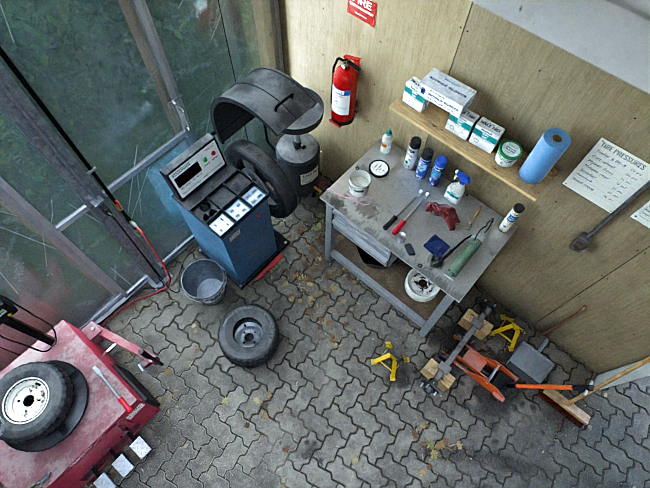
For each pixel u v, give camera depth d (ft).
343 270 11.337
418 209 8.718
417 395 10.011
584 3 1.852
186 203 9.037
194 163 8.750
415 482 9.245
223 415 9.748
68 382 7.958
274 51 9.932
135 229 8.948
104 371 8.583
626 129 5.921
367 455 9.465
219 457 9.391
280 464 9.347
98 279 9.782
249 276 11.073
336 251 10.835
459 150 7.235
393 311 10.872
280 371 10.187
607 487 9.278
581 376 10.270
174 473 9.236
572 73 5.891
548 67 6.053
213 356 10.309
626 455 9.575
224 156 9.925
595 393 10.120
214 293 10.053
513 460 9.465
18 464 7.857
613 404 10.010
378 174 9.023
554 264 8.692
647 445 9.649
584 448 9.597
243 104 7.435
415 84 7.300
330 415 9.790
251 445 9.496
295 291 11.053
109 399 8.360
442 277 8.089
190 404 9.836
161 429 9.601
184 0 11.841
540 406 9.966
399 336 10.604
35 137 6.227
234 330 10.141
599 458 9.517
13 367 8.586
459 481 9.277
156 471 9.247
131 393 8.418
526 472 9.369
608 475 9.377
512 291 10.295
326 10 8.126
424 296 10.070
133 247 9.409
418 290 10.210
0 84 5.374
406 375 10.202
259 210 9.301
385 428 9.695
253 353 9.645
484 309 10.278
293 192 9.431
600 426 9.800
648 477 9.375
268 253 11.117
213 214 8.873
